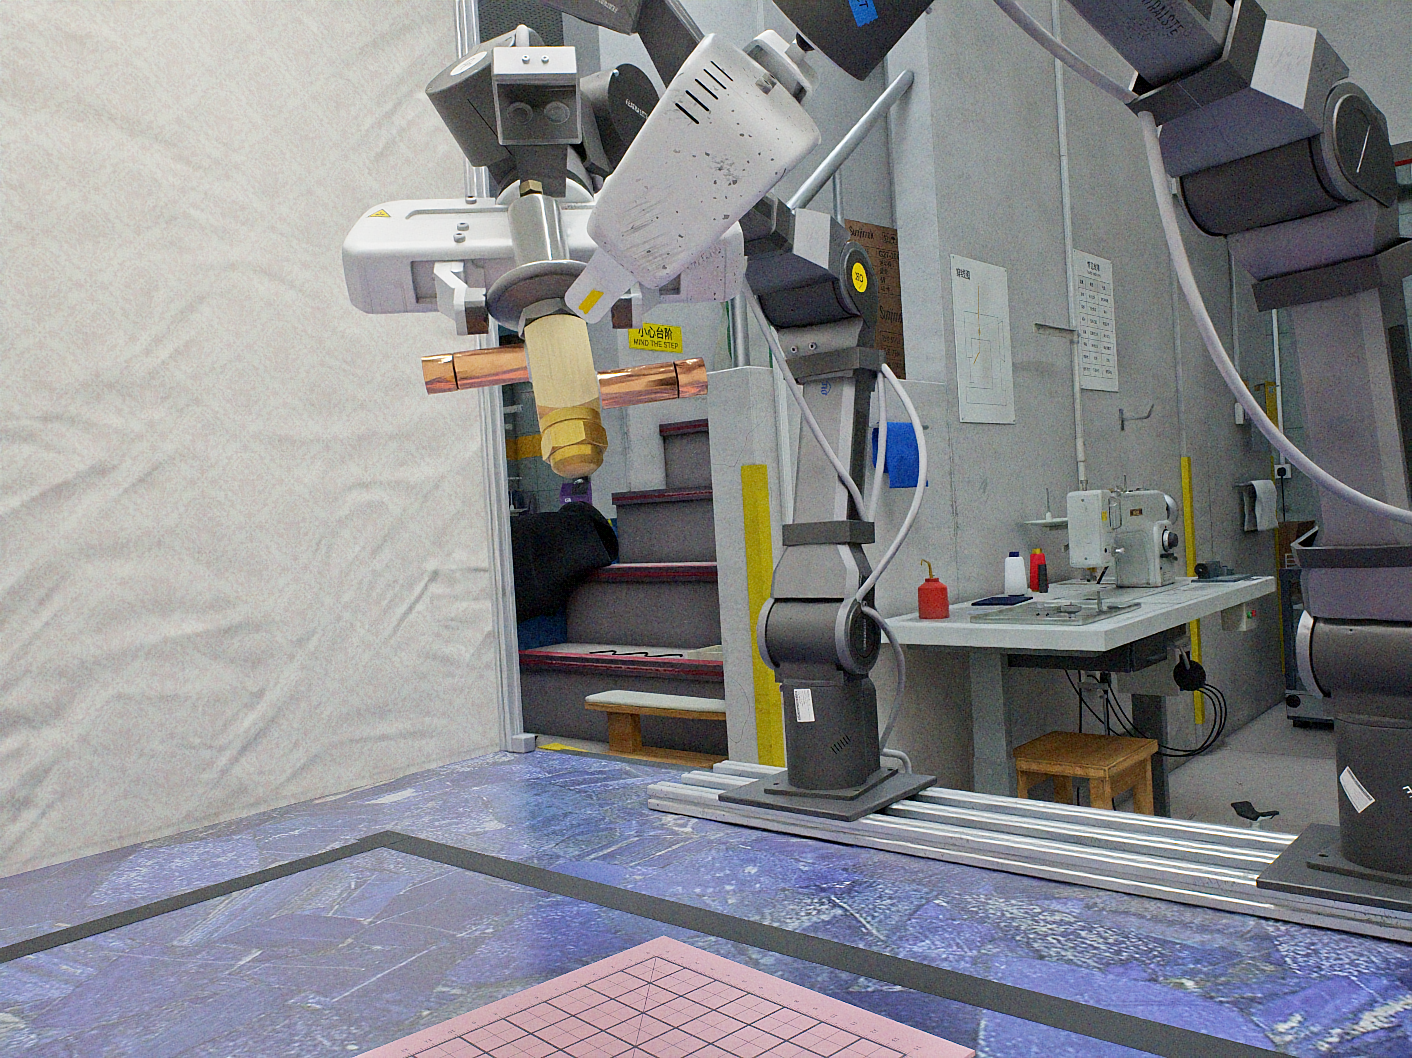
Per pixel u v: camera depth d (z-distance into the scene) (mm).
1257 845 736
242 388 1052
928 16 2897
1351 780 646
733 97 386
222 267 1042
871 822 826
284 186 1091
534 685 3155
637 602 3214
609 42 3678
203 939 725
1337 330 615
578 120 568
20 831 899
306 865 871
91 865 908
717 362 3759
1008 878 747
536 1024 569
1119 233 3846
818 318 924
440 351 1222
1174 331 4228
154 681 982
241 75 1063
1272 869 658
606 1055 531
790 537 922
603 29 3659
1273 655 5072
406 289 563
